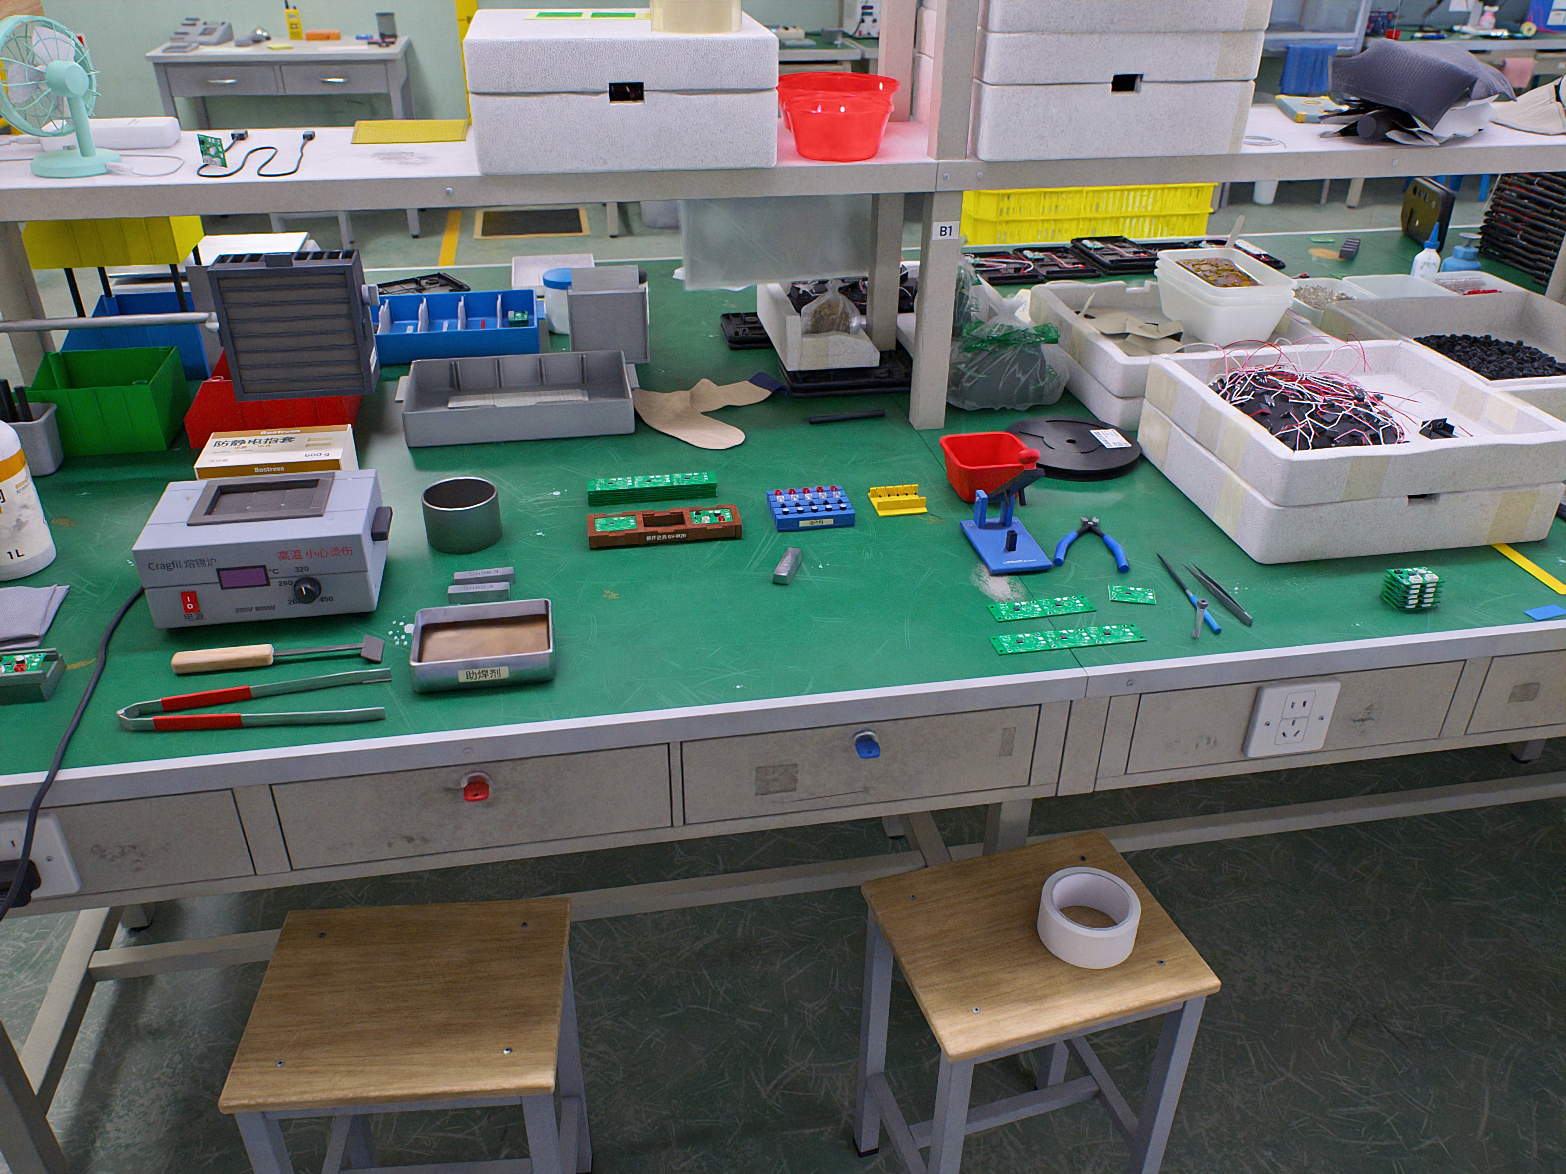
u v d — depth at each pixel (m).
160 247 1.705
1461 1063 1.689
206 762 1.042
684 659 1.186
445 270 2.303
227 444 1.439
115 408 1.552
